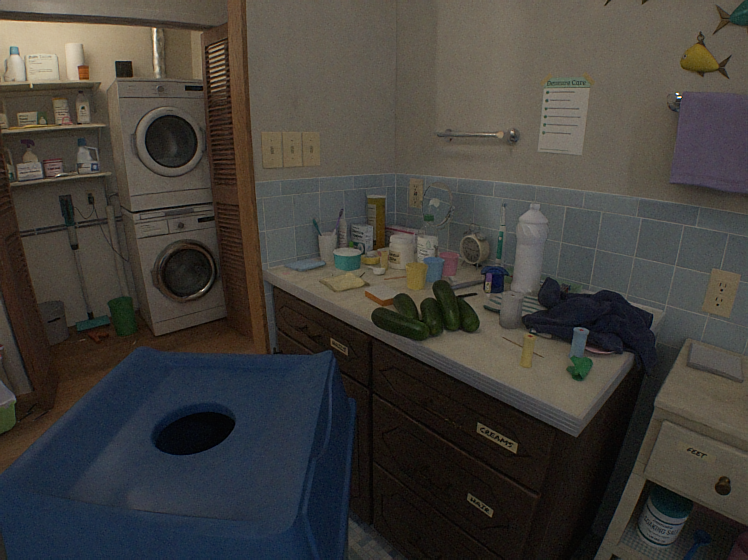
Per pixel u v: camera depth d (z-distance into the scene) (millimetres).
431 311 872
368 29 1348
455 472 840
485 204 1329
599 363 735
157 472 517
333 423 662
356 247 1508
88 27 2373
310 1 1174
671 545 806
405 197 1602
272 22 1115
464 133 1240
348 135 1416
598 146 1013
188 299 2725
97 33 2426
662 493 821
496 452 739
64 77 2372
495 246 1337
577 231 1111
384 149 1546
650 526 811
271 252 1322
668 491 824
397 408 957
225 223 2531
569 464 660
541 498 702
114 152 2551
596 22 923
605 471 1037
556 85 1054
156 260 2558
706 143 756
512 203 1251
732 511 606
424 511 960
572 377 688
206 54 2212
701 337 908
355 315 966
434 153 1447
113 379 686
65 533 415
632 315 809
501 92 1189
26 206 2426
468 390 761
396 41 1449
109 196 2736
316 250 1445
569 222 1124
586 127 1024
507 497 740
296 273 1280
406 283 1189
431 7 1293
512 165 1225
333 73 1306
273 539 410
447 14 1254
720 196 815
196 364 799
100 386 656
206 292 2807
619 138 966
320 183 1383
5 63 2055
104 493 470
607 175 1014
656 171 916
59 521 411
